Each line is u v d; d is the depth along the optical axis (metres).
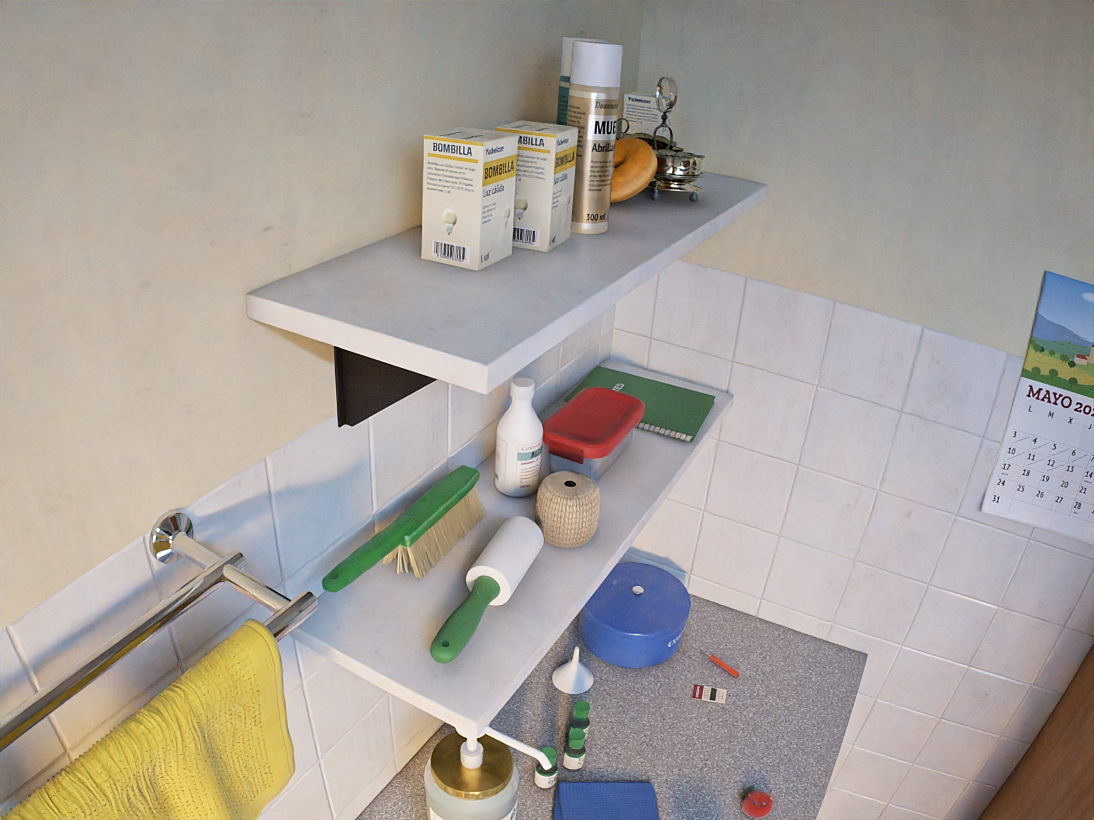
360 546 0.814
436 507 0.905
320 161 0.672
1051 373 1.054
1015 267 1.034
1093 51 0.834
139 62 0.468
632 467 1.120
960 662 1.315
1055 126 0.917
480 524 0.984
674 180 0.968
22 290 0.442
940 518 1.244
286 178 0.641
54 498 0.505
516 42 0.888
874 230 1.133
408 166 0.786
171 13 0.475
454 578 0.891
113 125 0.469
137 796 0.424
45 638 0.515
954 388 1.155
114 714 0.599
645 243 0.818
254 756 0.529
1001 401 1.118
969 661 1.304
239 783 0.518
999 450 1.145
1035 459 1.116
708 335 1.344
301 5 0.583
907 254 1.119
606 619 1.365
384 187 0.763
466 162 0.667
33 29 0.380
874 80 1.041
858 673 1.365
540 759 0.872
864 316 1.192
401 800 1.093
